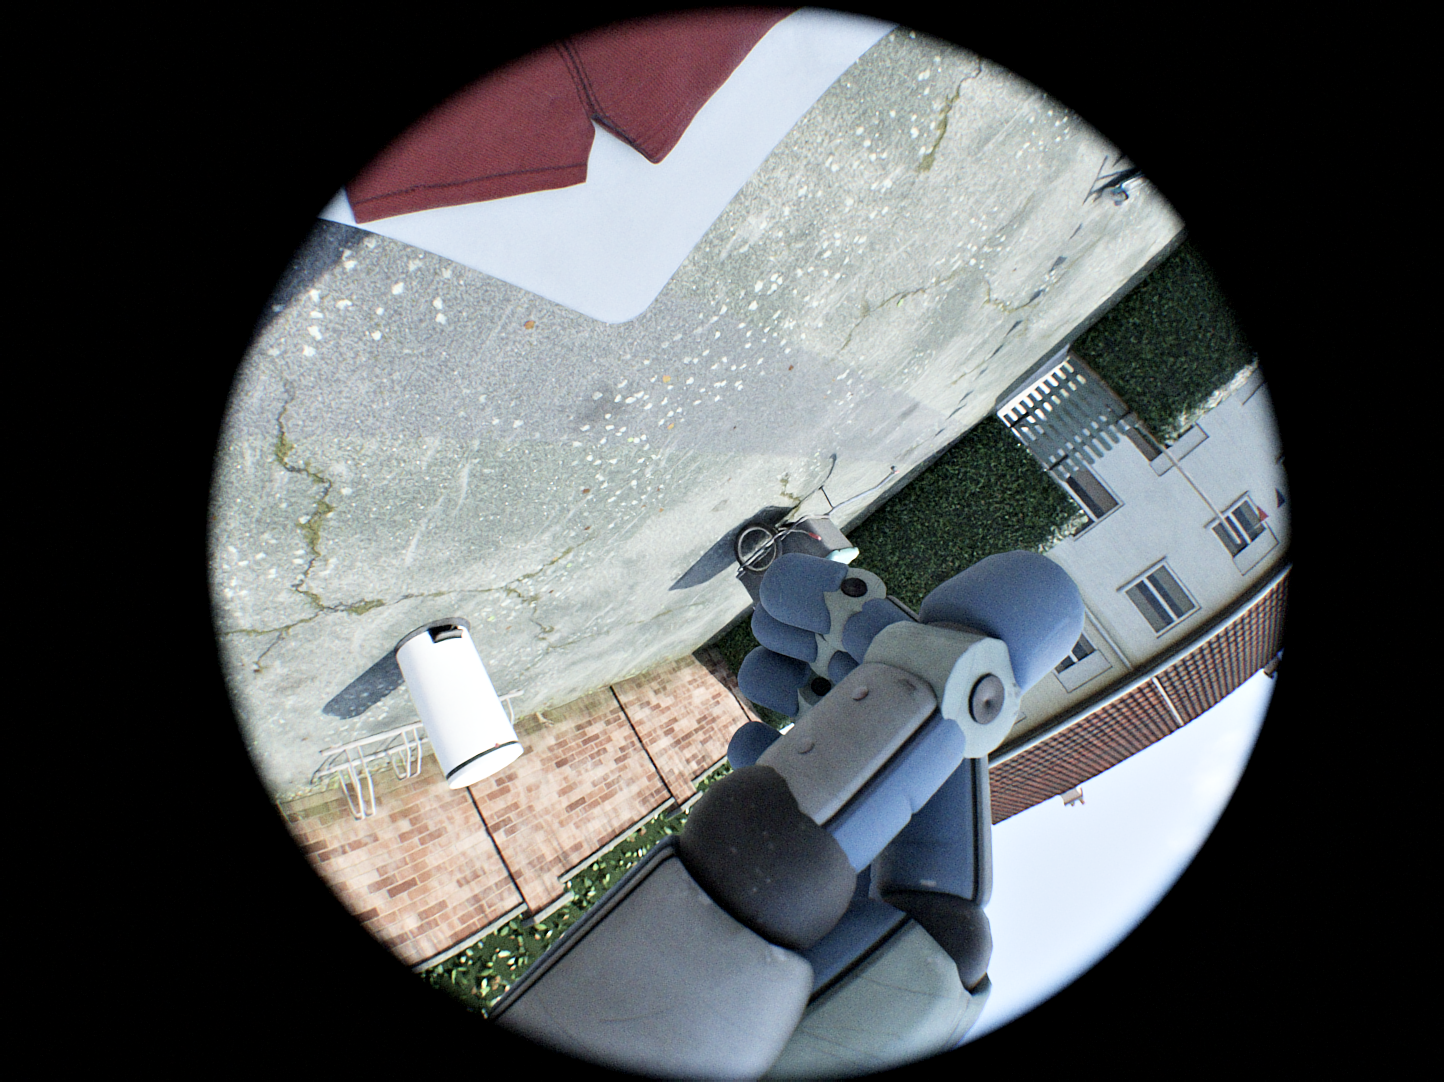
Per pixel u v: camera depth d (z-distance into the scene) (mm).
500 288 1048
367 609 1700
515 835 3663
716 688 6687
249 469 962
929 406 3698
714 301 1494
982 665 52
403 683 2368
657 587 3508
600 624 3452
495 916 3176
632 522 2428
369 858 2833
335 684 1962
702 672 6699
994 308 2809
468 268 962
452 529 1650
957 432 5012
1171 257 4108
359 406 1057
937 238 1864
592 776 4557
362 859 2792
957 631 56
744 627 6977
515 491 1695
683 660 6585
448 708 1942
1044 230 2298
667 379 1677
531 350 1248
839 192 1380
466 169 256
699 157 346
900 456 4453
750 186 1198
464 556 1823
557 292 379
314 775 2589
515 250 328
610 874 4472
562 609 2824
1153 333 4253
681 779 5226
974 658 51
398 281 887
